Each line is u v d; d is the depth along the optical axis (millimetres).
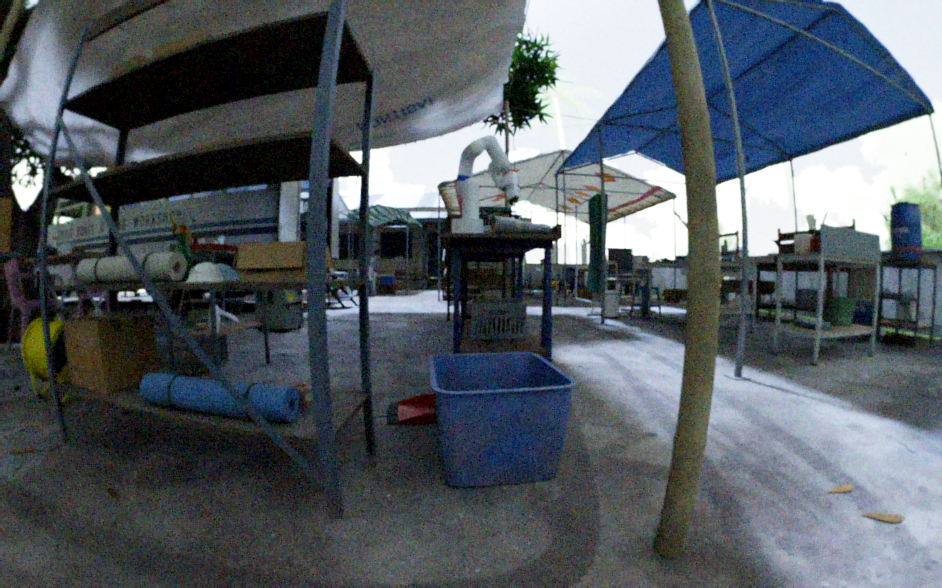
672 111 4538
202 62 798
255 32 726
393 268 16415
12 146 2101
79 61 1338
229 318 2079
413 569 632
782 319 4444
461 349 1751
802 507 640
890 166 8895
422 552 689
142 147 2609
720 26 2162
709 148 571
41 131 1732
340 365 2347
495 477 968
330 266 1021
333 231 7388
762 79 3163
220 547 598
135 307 5842
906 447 690
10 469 521
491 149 1757
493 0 1906
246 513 743
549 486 962
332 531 734
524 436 961
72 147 726
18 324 2050
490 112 3986
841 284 3911
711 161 574
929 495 429
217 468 929
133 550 492
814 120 3185
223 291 2260
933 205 3138
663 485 902
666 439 1199
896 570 301
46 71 1233
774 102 3353
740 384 1734
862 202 10650
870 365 1699
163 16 1316
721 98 3988
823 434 986
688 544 636
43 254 754
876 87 2070
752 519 661
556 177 6823
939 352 1622
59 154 2169
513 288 3264
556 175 6821
